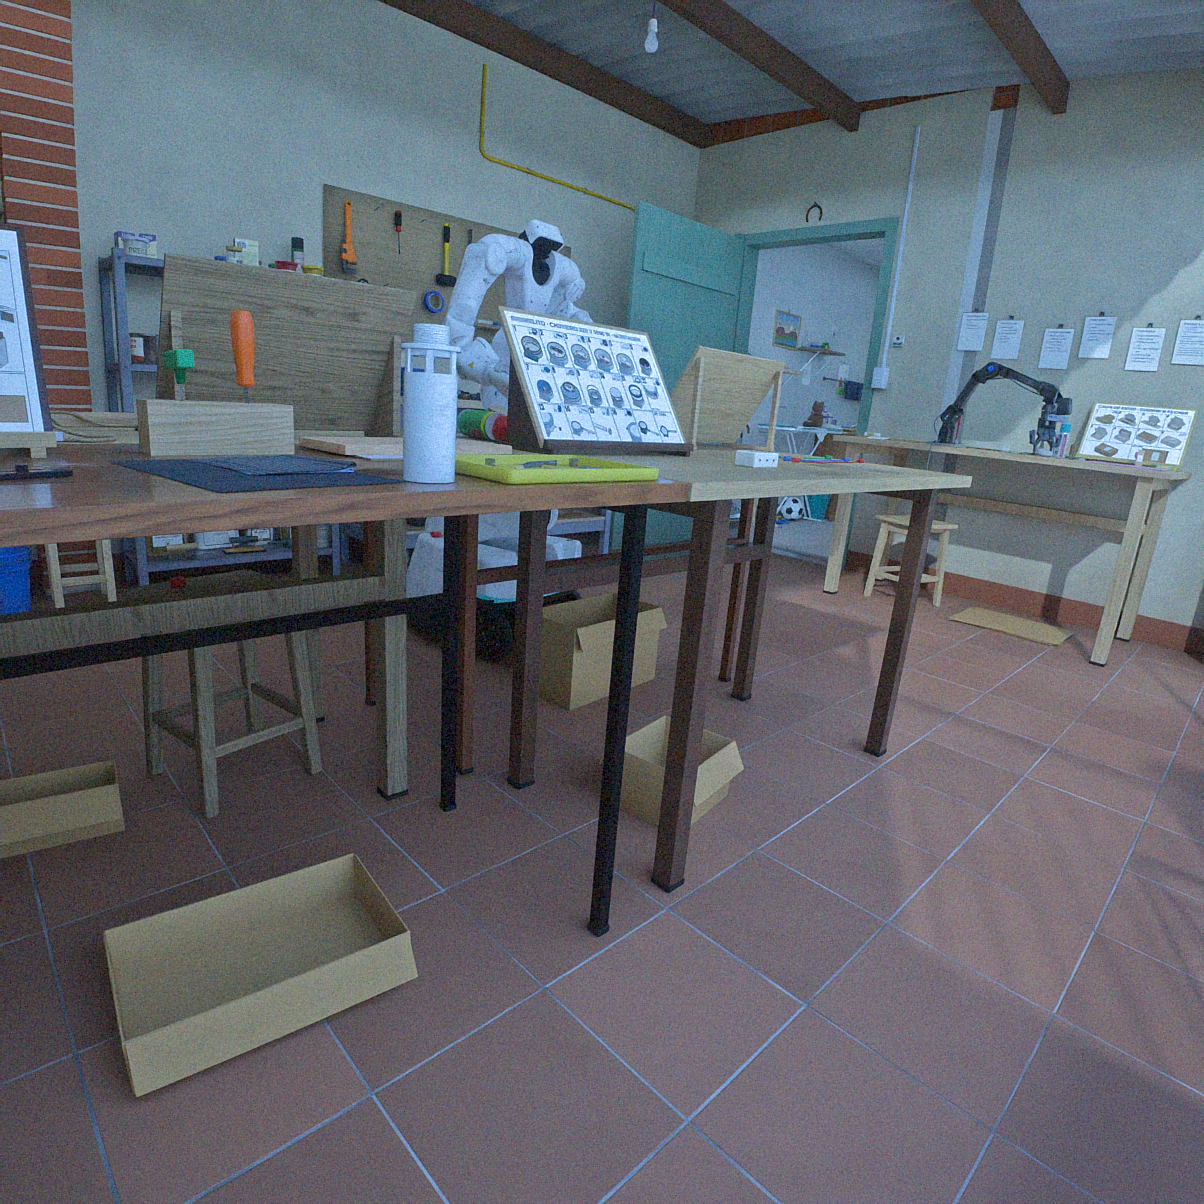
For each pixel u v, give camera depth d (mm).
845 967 1186
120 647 1027
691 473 1179
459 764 1719
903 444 3390
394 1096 899
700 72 3990
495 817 1554
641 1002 1088
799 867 1456
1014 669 2814
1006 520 3773
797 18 3185
